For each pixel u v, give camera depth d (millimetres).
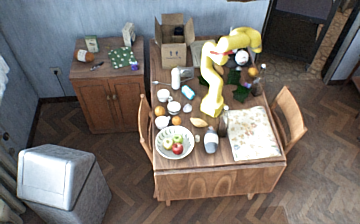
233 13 2418
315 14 2851
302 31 3452
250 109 2042
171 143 1792
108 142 2772
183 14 2387
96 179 2051
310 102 3064
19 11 2249
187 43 2145
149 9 2327
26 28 2369
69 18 2331
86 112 2514
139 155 2689
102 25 2405
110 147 2739
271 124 1975
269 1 2358
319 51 3535
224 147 1869
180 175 1810
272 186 2057
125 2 2264
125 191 2485
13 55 2544
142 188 2500
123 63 2262
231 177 1891
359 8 2602
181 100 2099
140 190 2490
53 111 2990
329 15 2733
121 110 2527
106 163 2641
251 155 1830
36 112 2903
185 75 2214
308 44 3314
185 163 1801
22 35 2416
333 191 2486
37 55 2586
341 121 2919
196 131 1941
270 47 3282
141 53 2348
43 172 1719
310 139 2794
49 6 2238
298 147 2741
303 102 3064
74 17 2328
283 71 3333
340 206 2410
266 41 3178
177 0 2286
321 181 2540
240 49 2420
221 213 2375
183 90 2109
